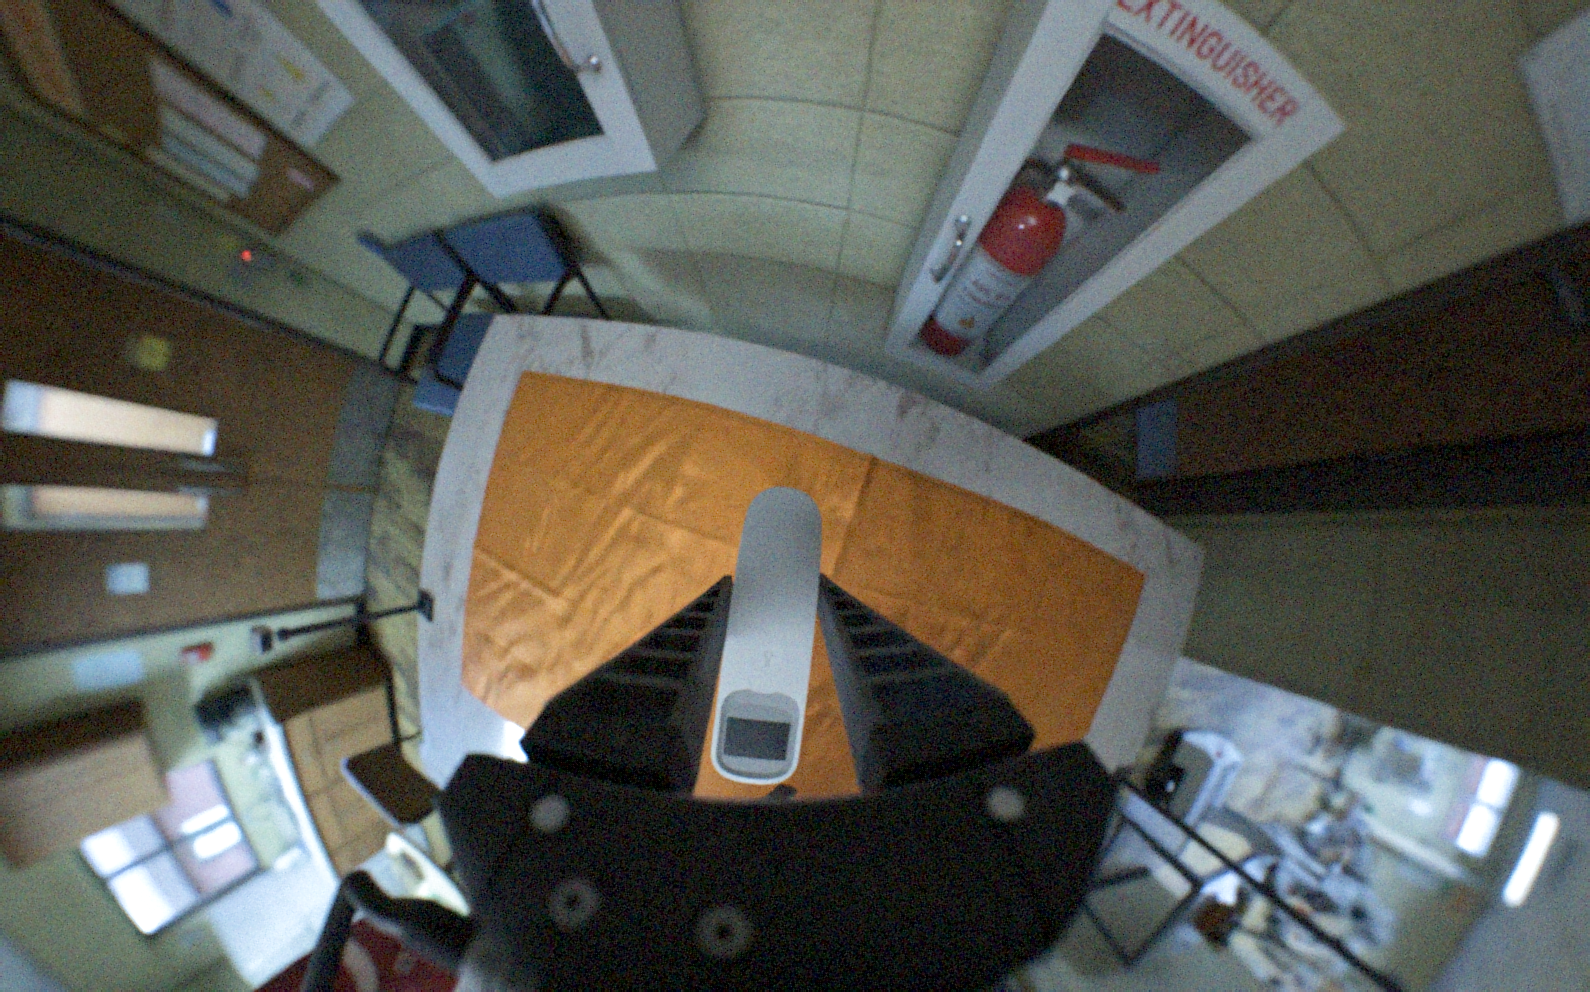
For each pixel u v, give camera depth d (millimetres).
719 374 446
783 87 241
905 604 420
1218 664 612
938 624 417
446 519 473
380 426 1381
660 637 98
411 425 1440
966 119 218
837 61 192
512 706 451
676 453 444
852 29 149
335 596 1182
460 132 182
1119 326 403
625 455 449
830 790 415
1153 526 393
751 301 871
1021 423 988
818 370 439
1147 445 1087
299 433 825
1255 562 561
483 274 684
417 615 1387
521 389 468
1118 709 383
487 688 455
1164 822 1002
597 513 449
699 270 759
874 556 426
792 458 436
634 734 53
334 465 1096
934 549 421
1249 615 542
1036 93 103
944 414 427
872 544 426
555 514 454
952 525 420
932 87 193
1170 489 952
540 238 543
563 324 468
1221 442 669
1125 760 373
